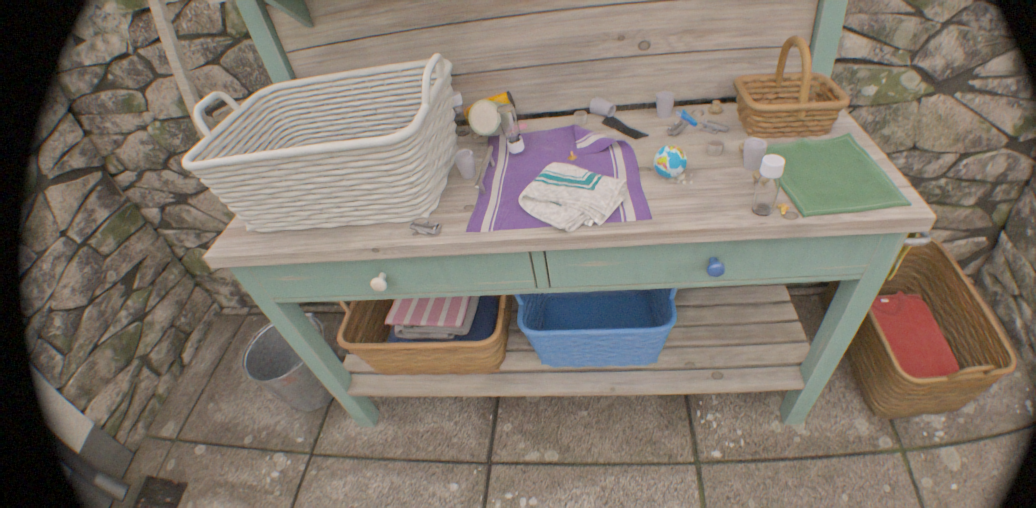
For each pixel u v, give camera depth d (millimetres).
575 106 1147
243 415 1549
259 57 1173
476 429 1415
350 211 881
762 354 1225
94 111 1305
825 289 1622
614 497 1215
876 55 1064
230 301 1959
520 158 1015
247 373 1381
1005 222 1382
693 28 995
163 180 1501
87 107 1294
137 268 1577
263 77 1213
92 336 1348
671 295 1149
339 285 972
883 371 1162
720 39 1006
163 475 1393
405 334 1319
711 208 808
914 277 1476
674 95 1109
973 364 1192
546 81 1107
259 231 937
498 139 1090
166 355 1659
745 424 1309
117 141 1389
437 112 889
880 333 1169
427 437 1414
